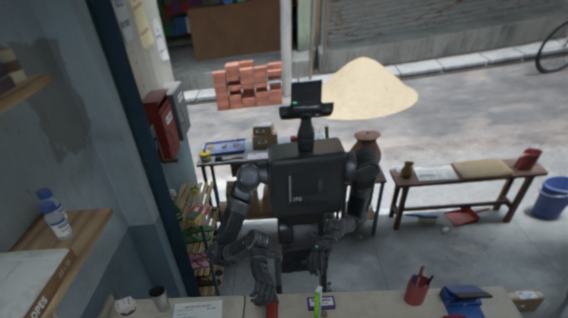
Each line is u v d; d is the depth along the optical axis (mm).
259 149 2674
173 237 1935
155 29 2211
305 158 1223
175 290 2068
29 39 1107
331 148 1244
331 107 1088
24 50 1084
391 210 3164
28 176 1073
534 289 2440
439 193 3903
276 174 1261
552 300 2357
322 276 1904
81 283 1328
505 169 2675
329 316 1336
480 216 3077
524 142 4445
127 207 1655
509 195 3711
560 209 2855
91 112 1344
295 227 1502
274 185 1294
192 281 2186
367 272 2753
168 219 1847
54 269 836
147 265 1930
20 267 852
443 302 1314
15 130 1030
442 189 3951
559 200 2794
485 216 3069
